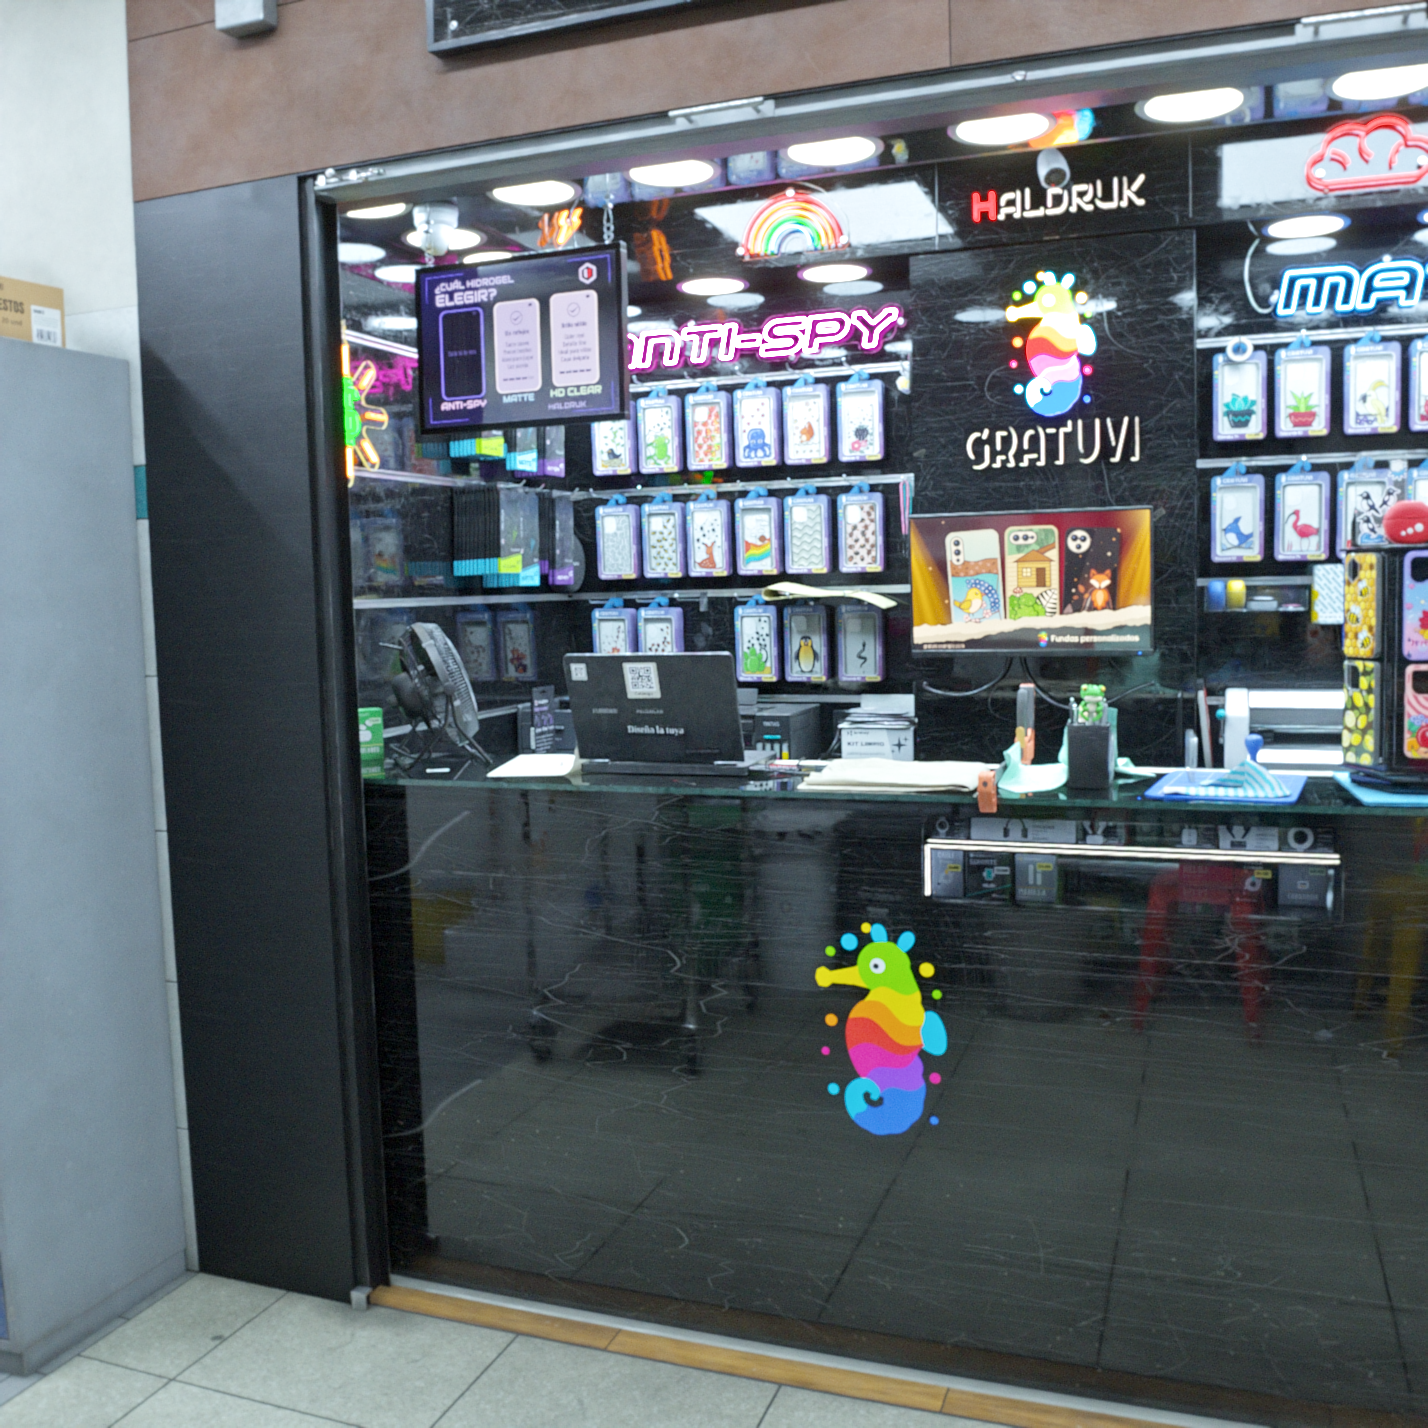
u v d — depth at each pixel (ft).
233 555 8.112
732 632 12.200
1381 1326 6.571
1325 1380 6.688
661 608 12.223
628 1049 7.914
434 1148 8.467
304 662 7.998
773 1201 7.676
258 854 8.251
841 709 11.907
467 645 10.986
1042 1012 7.035
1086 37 6.138
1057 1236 7.113
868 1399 7.216
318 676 7.977
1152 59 6.046
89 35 8.177
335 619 8.111
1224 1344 6.852
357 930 8.339
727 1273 7.822
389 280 9.891
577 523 12.642
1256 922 6.618
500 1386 7.427
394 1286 8.552
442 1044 8.371
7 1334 7.499
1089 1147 7.011
